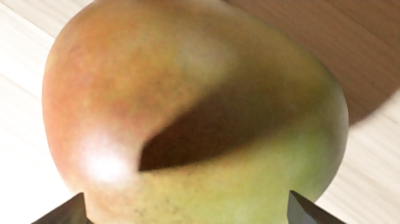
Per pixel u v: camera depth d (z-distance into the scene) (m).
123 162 0.137
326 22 0.249
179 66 0.138
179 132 0.135
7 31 0.248
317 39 0.250
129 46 0.141
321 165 0.158
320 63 0.175
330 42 0.250
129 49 0.141
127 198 0.142
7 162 0.251
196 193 0.140
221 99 0.137
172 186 0.139
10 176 0.251
